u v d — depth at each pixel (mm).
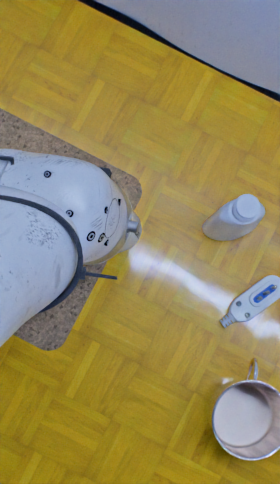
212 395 807
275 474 804
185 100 852
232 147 847
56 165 557
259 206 702
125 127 846
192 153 845
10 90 847
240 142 848
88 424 804
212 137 848
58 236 479
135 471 800
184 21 791
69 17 860
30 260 447
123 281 824
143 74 854
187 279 827
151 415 807
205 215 836
